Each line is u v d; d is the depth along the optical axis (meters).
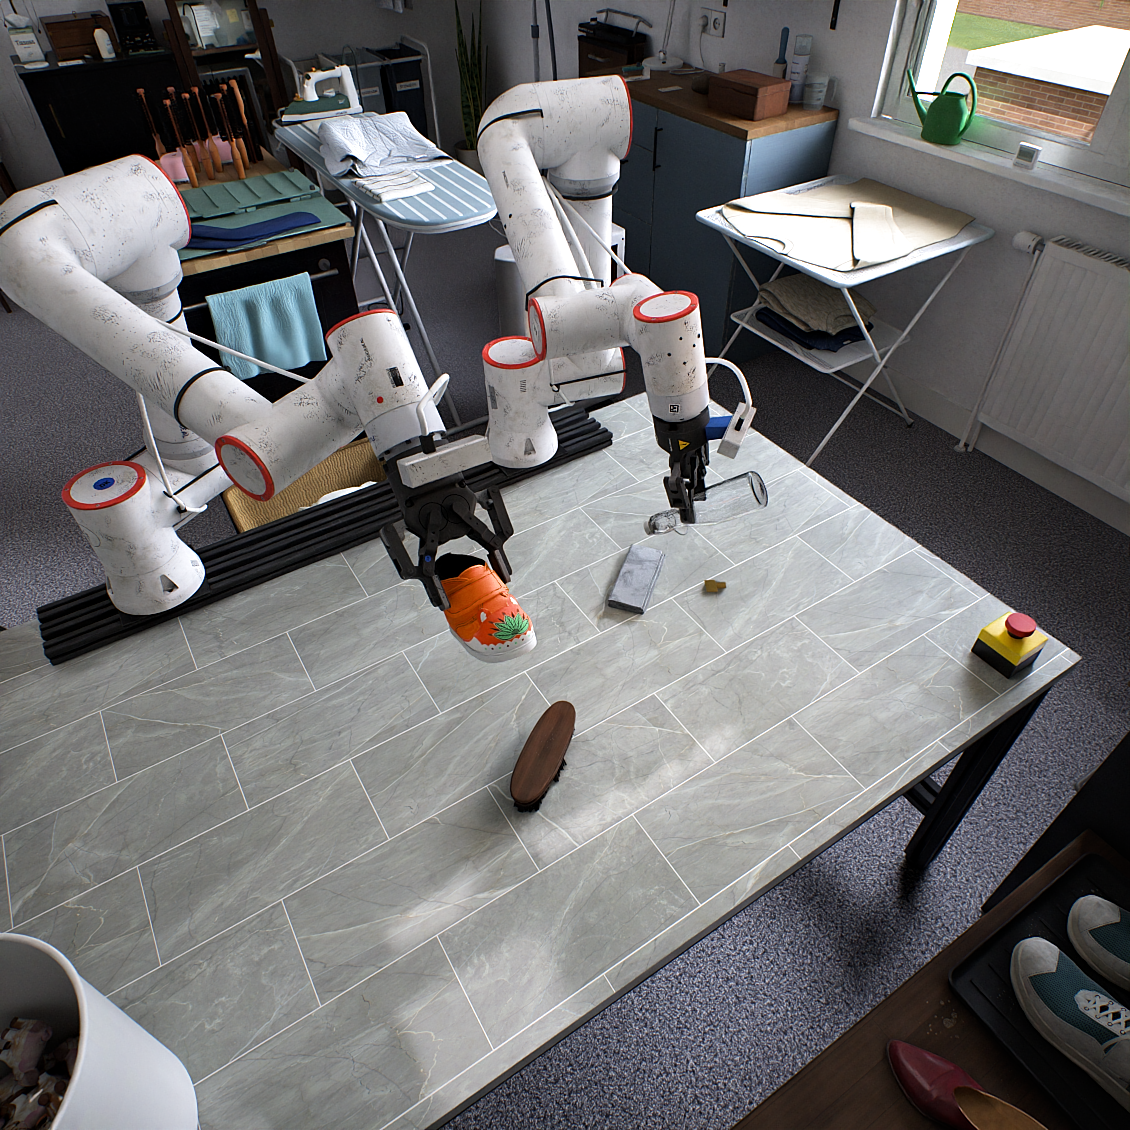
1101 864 1.242
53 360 3.385
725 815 1.036
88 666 1.239
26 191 0.884
